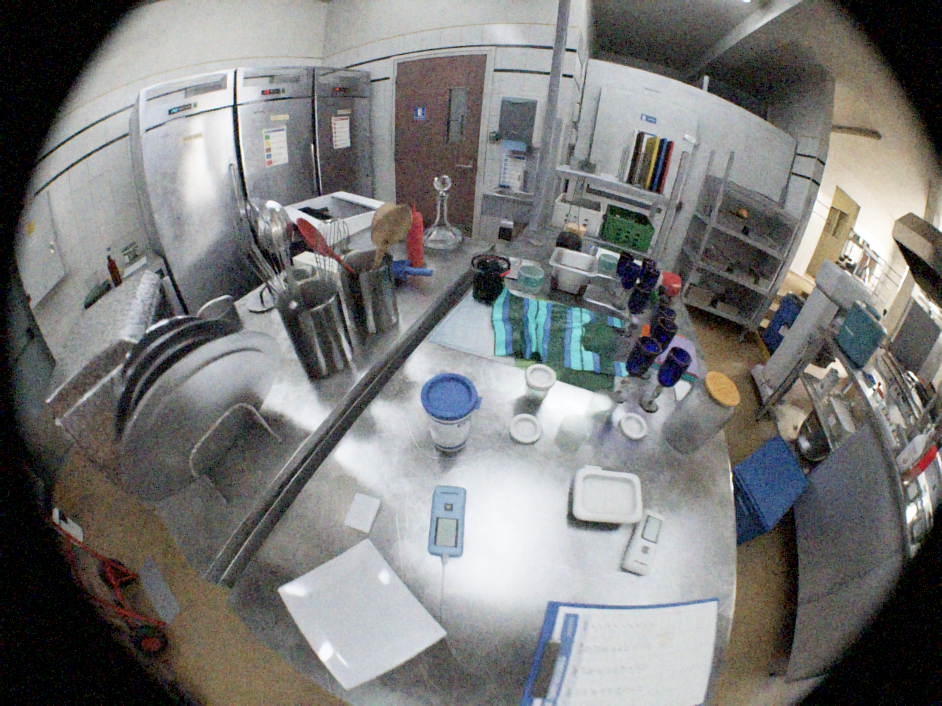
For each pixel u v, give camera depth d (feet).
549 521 1.289
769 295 6.417
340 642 0.653
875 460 1.171
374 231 1.514
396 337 2.072
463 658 0.706
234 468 1.080
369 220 4.782
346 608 0.801
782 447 3.299
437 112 6.962
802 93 3.257
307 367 1.627
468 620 0.865
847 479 1.660
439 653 0.716
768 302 7.035
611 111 6.846
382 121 7.572
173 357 0.673
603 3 5.042
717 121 5.681
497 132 6.862
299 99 4.780
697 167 6.908
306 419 1.433
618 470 1.533
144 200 2.669
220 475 1.018
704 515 1.237
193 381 0.615
